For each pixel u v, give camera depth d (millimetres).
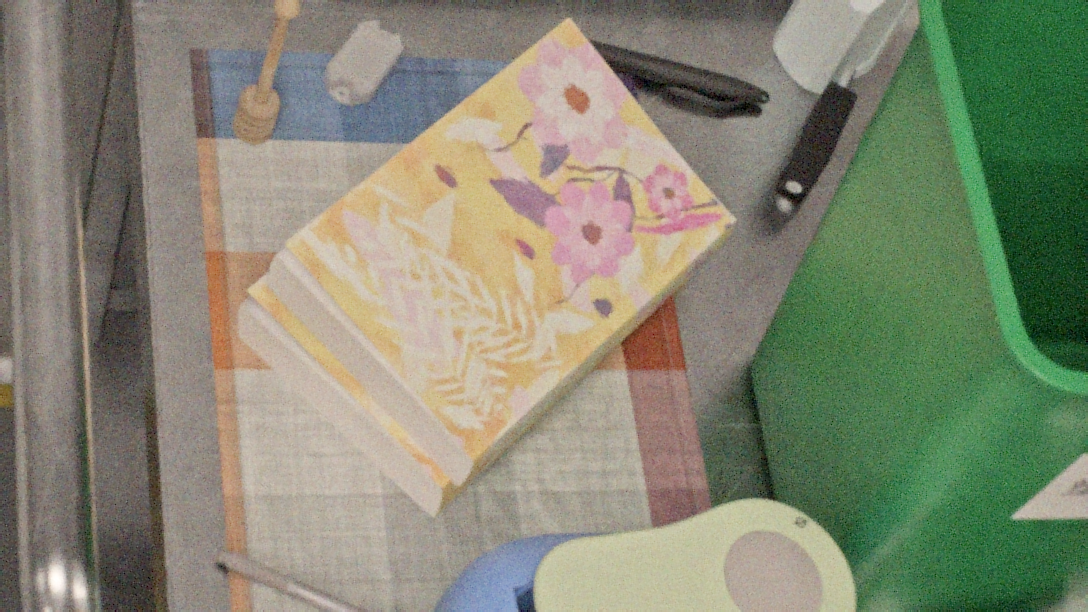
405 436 1105
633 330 1200
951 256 957
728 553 1014
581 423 1170
